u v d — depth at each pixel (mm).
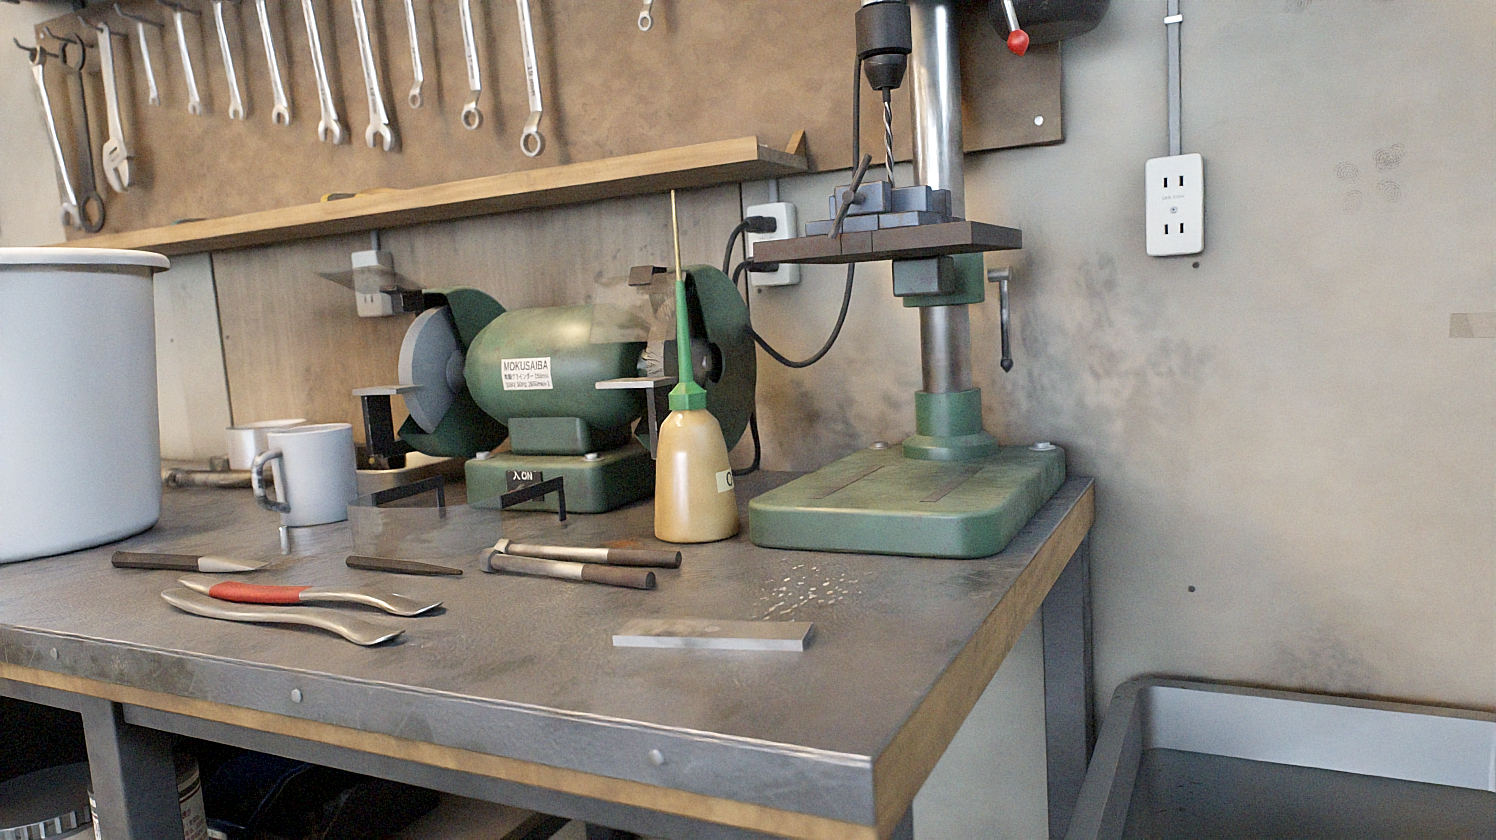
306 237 1392
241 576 795
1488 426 828
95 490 936
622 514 941
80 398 917
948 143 896
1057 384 981
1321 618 905
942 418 920
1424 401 846
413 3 1248
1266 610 924
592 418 974
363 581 753
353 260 1351
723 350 966
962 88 960
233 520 1045
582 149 1166
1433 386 841
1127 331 945
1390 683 887
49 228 1702
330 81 1330
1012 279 986
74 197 1588
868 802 412
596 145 1156
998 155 975
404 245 1343
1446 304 829
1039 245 970
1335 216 856
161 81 1484
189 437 1610
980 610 588
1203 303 912
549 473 961
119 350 950
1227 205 892
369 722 544
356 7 1243
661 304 962
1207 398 922
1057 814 986
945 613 587
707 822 494
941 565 691
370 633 608
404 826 1170
